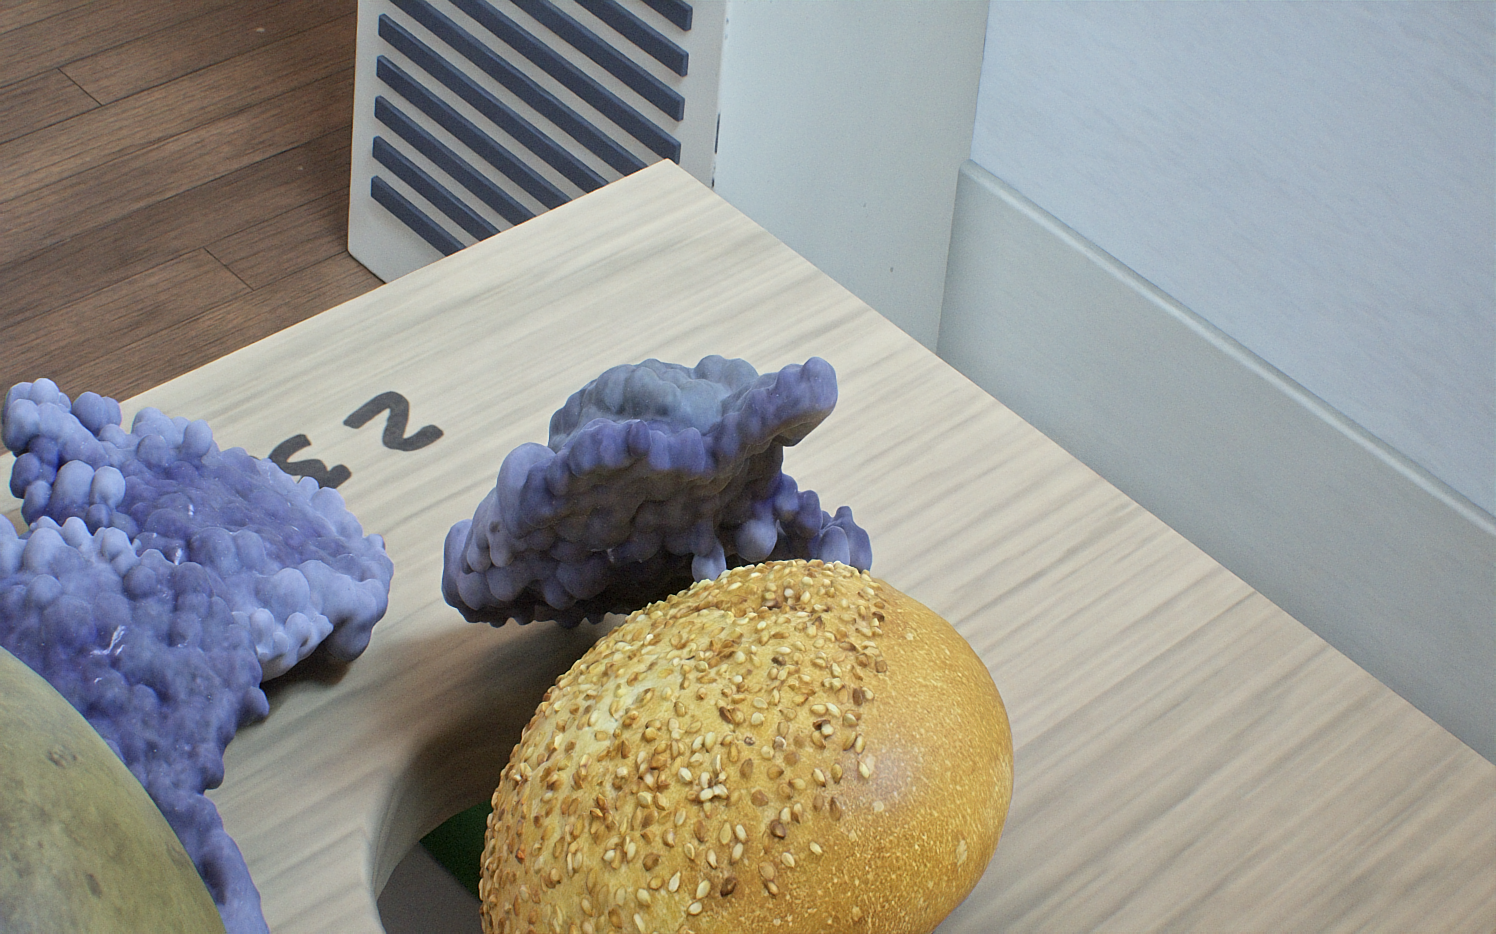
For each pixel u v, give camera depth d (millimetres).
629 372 470
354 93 2326
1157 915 479
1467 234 1995
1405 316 2041
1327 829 498
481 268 585
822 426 562
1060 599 533
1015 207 2237
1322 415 2089
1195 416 2164
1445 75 1980
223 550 479
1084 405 2232
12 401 500
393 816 484
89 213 2373
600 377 472
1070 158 2209
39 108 2472
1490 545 2017
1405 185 2019
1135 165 2170
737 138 2079
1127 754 506
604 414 470
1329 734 516
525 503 460
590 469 456
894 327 588
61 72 2515
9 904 341
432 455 541
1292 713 519
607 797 437
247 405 545
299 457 536
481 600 484
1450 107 1982
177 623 451
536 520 460
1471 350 2012
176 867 364
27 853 345
